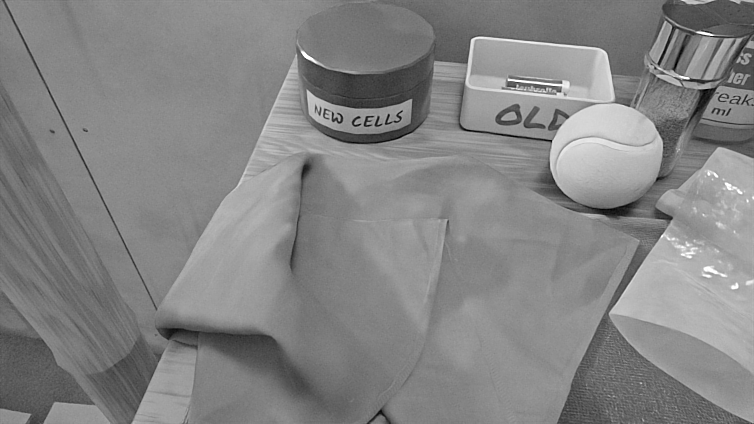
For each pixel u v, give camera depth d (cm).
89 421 94.2
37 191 24.4
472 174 36.8
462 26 53.6
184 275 29.9
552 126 40.8
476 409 27.0
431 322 29.8
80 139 71.9
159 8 56.7
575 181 34.3
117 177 76.1
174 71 62.1
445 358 28.6
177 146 70.3
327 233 33.2
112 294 31.3
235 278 27.4
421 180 35.9
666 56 32.8
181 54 60.3
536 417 26.5
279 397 27.3
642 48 52.7
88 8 57.9
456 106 45.0
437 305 30.6
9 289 27.1
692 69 32.2
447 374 28.1
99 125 69.6
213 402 26.5
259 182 34.7
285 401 27.0
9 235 24.2
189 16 56.9
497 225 34.1
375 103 38.9
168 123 67.8
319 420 25.9
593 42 52.9
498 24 52.9
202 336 29.0
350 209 36.1
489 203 34.8
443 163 36.8
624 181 33.0
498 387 27.5
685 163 40.3
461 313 30.5
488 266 33.1
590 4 50.4
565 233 33.4
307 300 26.7
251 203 32.8
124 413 37.0
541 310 31.0
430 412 26.5
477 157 40.6
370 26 41.4
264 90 62.2
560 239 33.2
